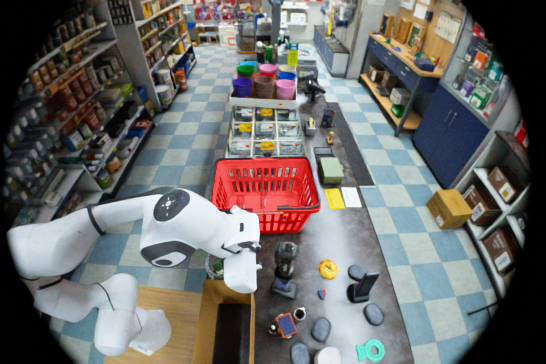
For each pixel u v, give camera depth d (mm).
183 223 383
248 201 1148
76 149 1837
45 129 1400
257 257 950
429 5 2544
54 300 495
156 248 410
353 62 4052
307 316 794
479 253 1815
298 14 5233
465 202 1949
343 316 791
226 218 471
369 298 810
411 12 2968
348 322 776
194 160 2653
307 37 5778
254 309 793
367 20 3519
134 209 492
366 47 3730
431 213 2132
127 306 651
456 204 1934
